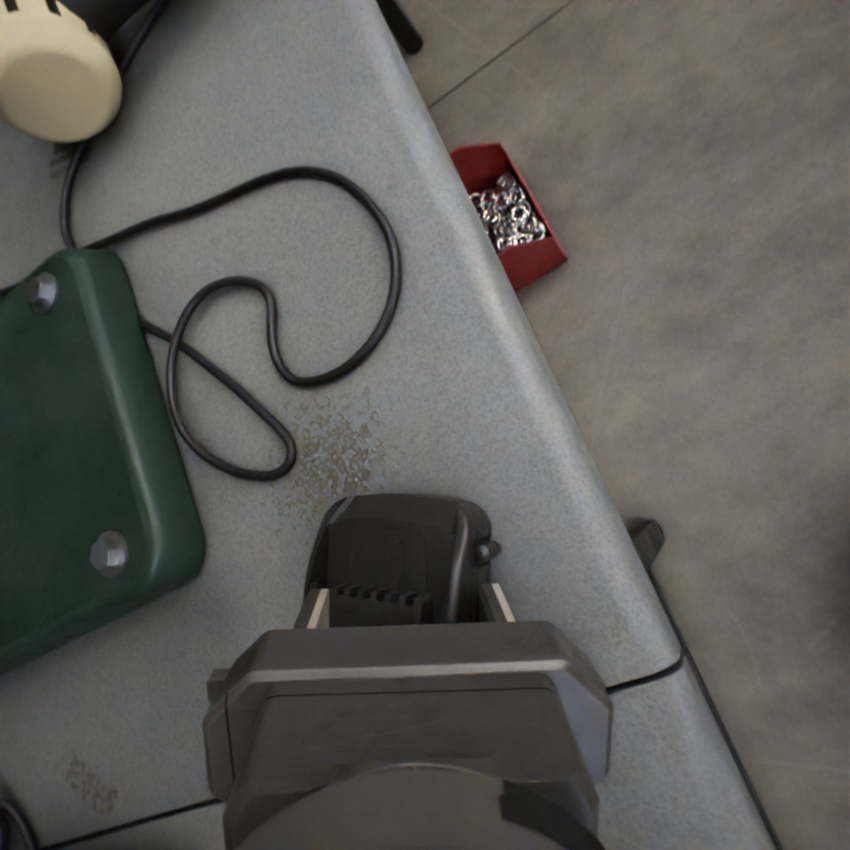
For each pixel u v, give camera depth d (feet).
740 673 3.074
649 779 0.773
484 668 0.557
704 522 3.183
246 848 0.358
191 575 1.105
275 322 1.065
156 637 1.166
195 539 1.097
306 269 1.053
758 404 3.101
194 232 1.178
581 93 3.587
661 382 3.312
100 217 1.305
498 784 0.363
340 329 1.016
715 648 3.129
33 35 1.068
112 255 1.246
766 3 3.179
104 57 1.160
